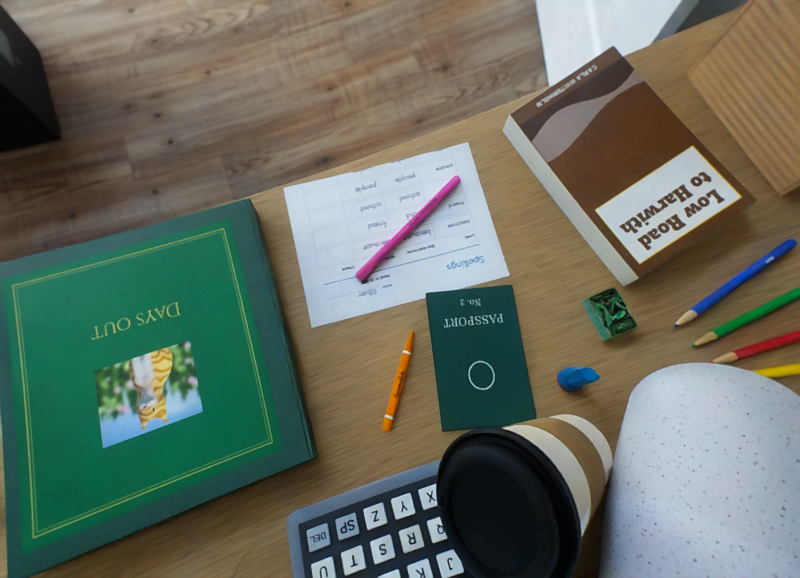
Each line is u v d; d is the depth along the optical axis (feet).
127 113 4.406
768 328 1.399
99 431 1.225
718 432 0.986
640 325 1.401
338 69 4.560
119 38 4.619
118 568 1.232
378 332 1.394
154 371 1.266
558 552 0.755
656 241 1.384
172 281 1.336
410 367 1.365
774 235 1.475
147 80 4.503
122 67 4.535
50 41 4.593
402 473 1.212
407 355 1.347
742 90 1.490
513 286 1.435
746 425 0.981
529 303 1.419
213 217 1.392
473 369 1.350
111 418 1.234
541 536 0.753
